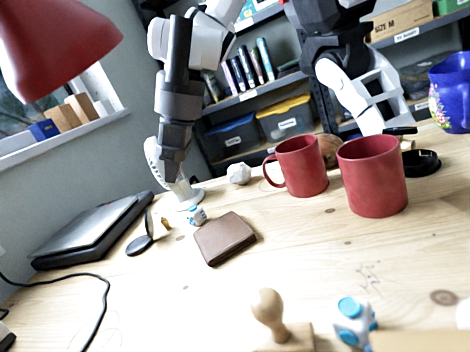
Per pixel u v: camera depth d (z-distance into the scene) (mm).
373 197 363
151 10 1579
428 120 587
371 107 812
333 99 1725
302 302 305
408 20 1253
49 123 815
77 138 907
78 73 256
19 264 657
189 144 537
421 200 377
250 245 435
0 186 661
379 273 300
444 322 233
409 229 339
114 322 395
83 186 882
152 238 573
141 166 1183
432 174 419
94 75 1126
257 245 428
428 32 1471
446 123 484
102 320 409
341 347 247
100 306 443
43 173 769
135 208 718
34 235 705
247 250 426
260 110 1742
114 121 1096
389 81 823
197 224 552
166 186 648
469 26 1403
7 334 438
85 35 254
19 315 515
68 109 893
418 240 319
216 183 736
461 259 278
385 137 382
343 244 359
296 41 1616
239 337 296
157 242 565
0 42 247
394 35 1258
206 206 630
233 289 363
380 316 258
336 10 743
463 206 339
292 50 1642
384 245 332
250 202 565
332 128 1510
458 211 335
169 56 411
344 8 745
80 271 582
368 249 336
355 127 1485
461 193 360
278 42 1637
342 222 399
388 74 825
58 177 808
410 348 125
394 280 286
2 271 622
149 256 526
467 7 1162
